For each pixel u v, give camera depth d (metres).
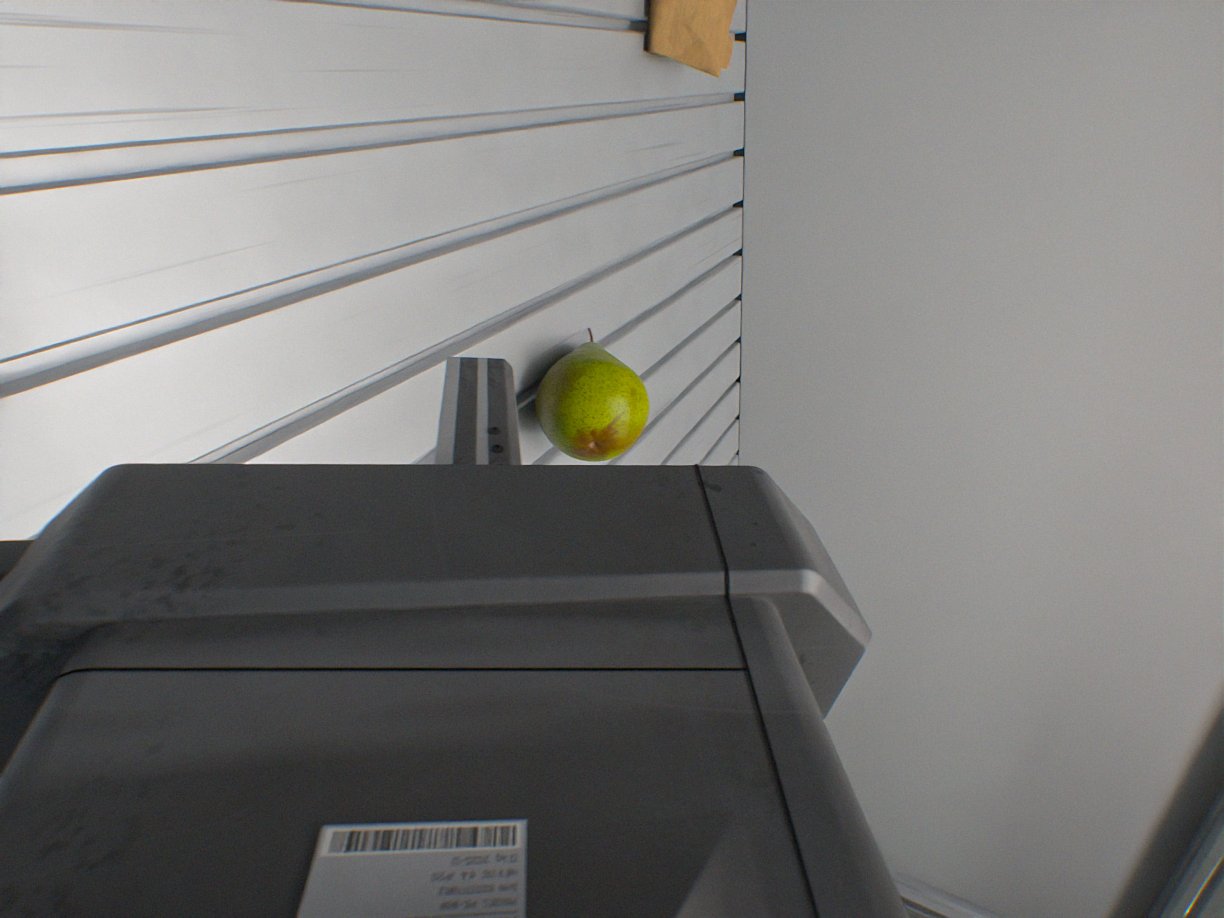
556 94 0.414
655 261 0.579
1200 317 0.608
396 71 0.304
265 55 0.250
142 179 0.221
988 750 0.940
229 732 0.062
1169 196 0.580
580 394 0.408
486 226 0.394
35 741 0.059
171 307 0.236
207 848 0.054
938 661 0.913
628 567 0.082
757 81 0.694
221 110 0.240
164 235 0.230
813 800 0.064
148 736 0.060
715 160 0.694
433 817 0.058
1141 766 0.839
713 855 0.058
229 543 0.076
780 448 0.879
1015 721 0.897
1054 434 0.712
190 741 0.061
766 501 0.096
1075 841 0.940
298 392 0.287
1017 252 0.653
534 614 0.077
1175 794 0.834
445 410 0.127
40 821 0.054
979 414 0.739
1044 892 1.010
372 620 0.074
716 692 0.072
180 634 0.069
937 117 0.634
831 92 0.666
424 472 0.091
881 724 1.013
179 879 0.052
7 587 0.076
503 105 0.372
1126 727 0.825
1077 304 0.649
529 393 0.453
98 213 0.212
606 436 0.416
